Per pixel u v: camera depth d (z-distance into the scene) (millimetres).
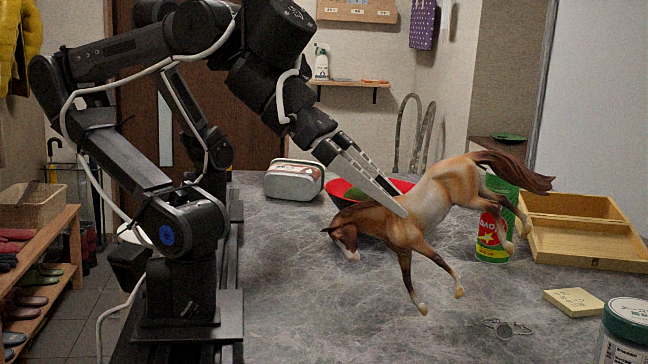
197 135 1068
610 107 1437
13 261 1983
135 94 3321
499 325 831
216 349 707
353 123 3381
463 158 617
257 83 610
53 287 2477
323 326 842
